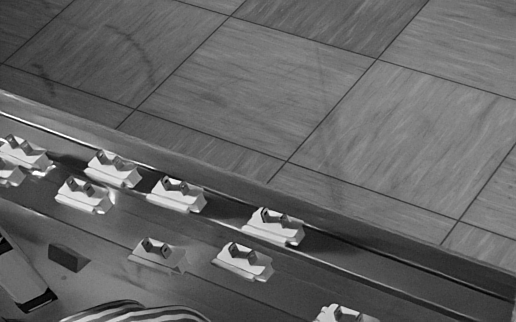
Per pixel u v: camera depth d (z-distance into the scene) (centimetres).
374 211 188.6
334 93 207.5
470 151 194.6
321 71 211.6
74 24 229.0
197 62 217.3
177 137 205.1
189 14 226.7
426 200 188.8
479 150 194.5
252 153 200.4
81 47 224.2
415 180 191.9
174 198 80.4
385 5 221.5
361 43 215.3
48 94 216.6
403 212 187.8
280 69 213.3
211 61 217.0
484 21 215.2
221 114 207.5
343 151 198.1
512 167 191.2
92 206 82.6
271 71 213.3
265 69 213.8
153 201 82.6
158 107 210.7
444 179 191.3
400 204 188.9
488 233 182.9
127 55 221.0
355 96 206.4
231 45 219.3
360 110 204.0
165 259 77.0
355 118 202.8
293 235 77.0
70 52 223.6
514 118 198.3
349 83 208.7
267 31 220.6
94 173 84.8
